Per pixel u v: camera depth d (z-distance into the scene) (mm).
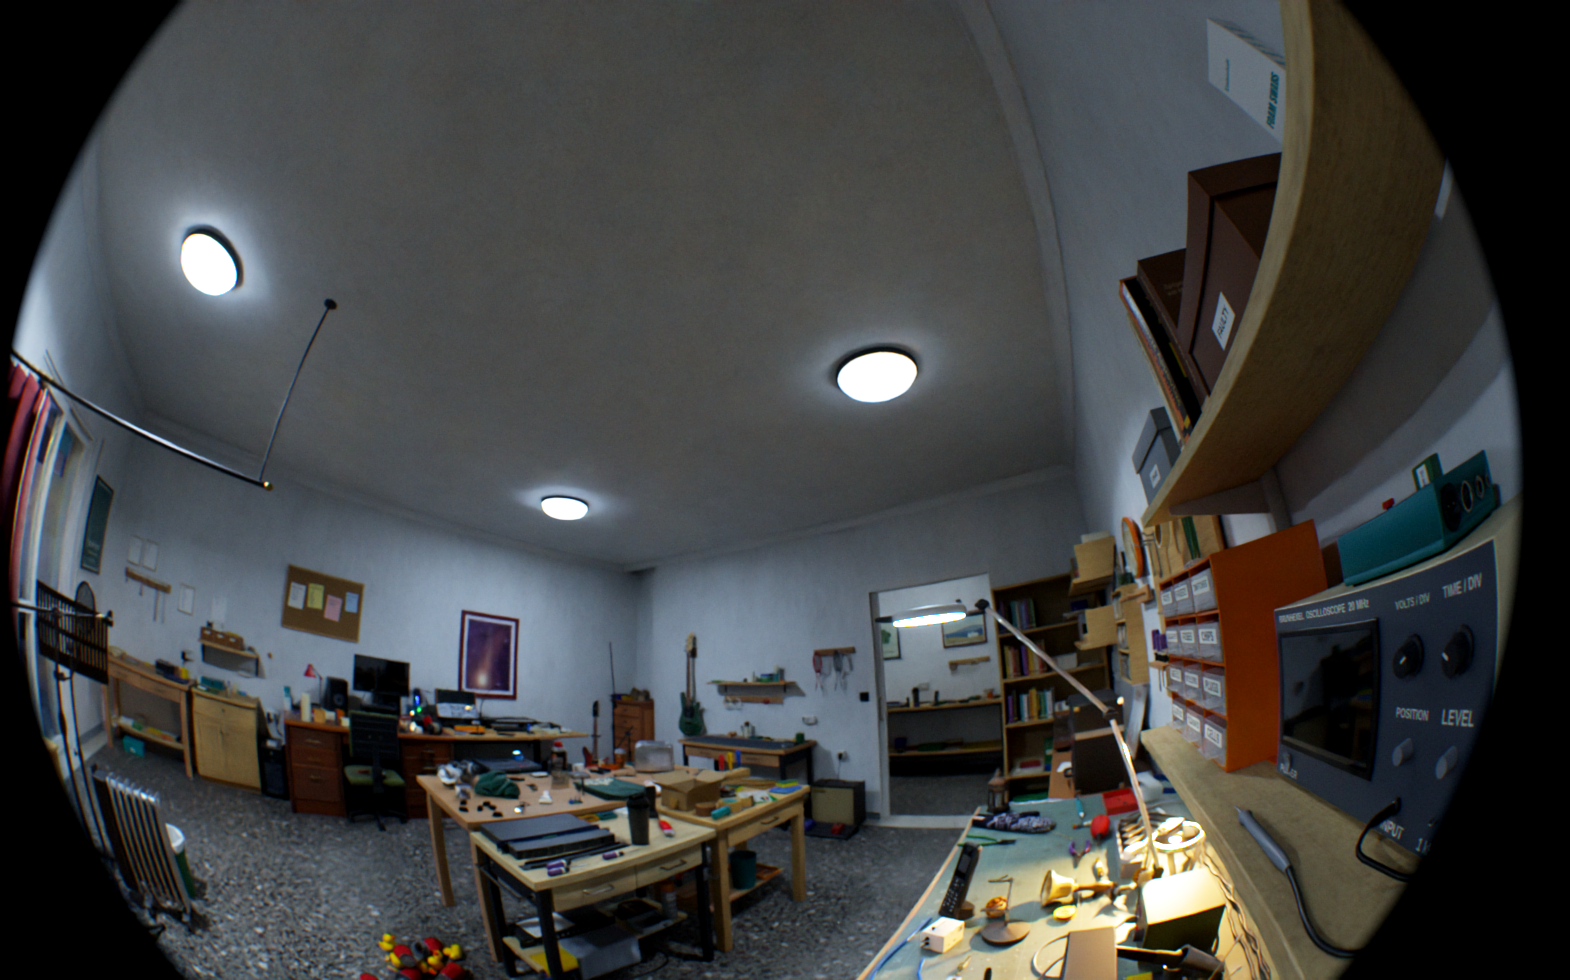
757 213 1346
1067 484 3312
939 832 2781
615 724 5131
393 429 2404
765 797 2086
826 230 1416
